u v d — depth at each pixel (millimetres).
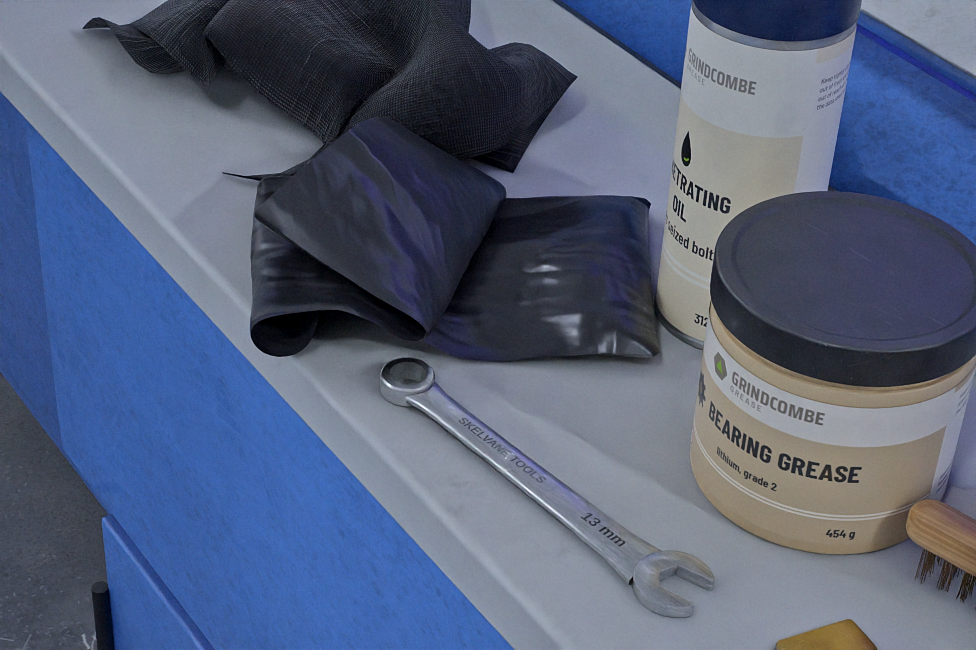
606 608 695
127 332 1063
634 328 807
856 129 975
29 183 2019
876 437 687
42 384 2210
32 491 2339
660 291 832
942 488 732
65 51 1003
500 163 932
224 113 960
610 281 827
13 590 2203
